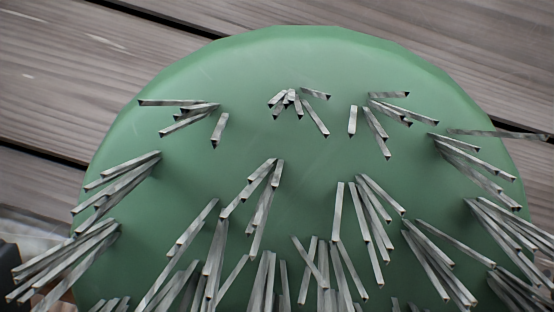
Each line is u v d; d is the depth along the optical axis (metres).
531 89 1.145
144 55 1.142
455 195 0.152
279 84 0.149
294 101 0.139
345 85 0.149
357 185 0.151
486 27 1.144
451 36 1.144
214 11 1.142
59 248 0.139
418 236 0.145
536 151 1.146
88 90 1.142
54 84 1.142
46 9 1.141
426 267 0.140
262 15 1.142
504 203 0.131
